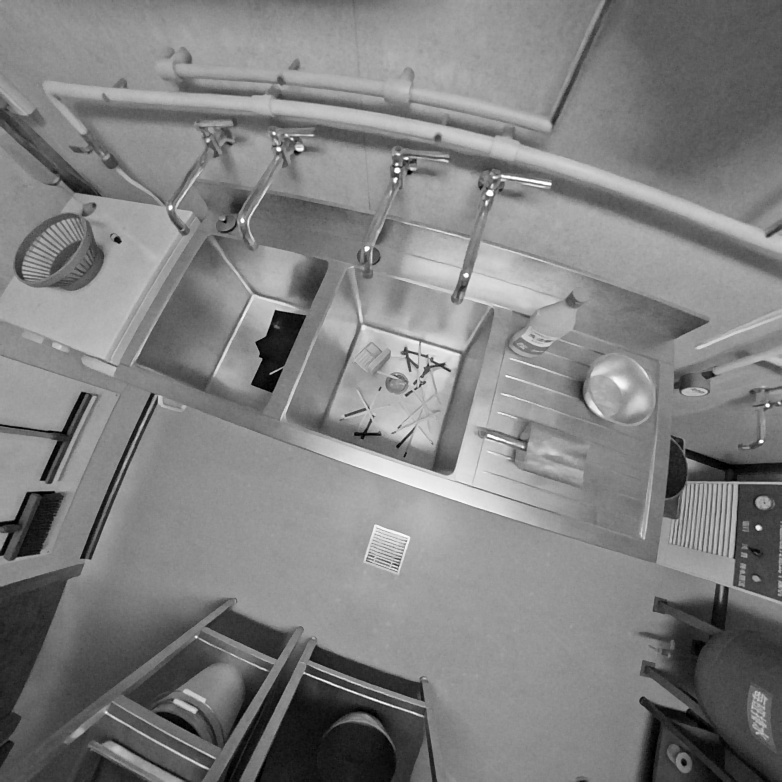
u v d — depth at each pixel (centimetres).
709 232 45.4
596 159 42.9
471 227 65.5
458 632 125.3
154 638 124.7
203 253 78.5
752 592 84.7
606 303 66.0
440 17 32.7
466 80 38.9
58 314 72.2
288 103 44.7
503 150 41.7
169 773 57.1
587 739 111.5
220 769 56.6
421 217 67.5
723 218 38.1
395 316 90.4
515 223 60.5
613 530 57.8
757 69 27.7
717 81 29.3
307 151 59.0
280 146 53.4
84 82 53.5
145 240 77.6
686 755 95.1
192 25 40.1
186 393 65.7
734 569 92.7
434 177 56.6
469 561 132.9
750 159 34.2
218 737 71.3
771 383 72.7
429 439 91.7
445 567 132.4
